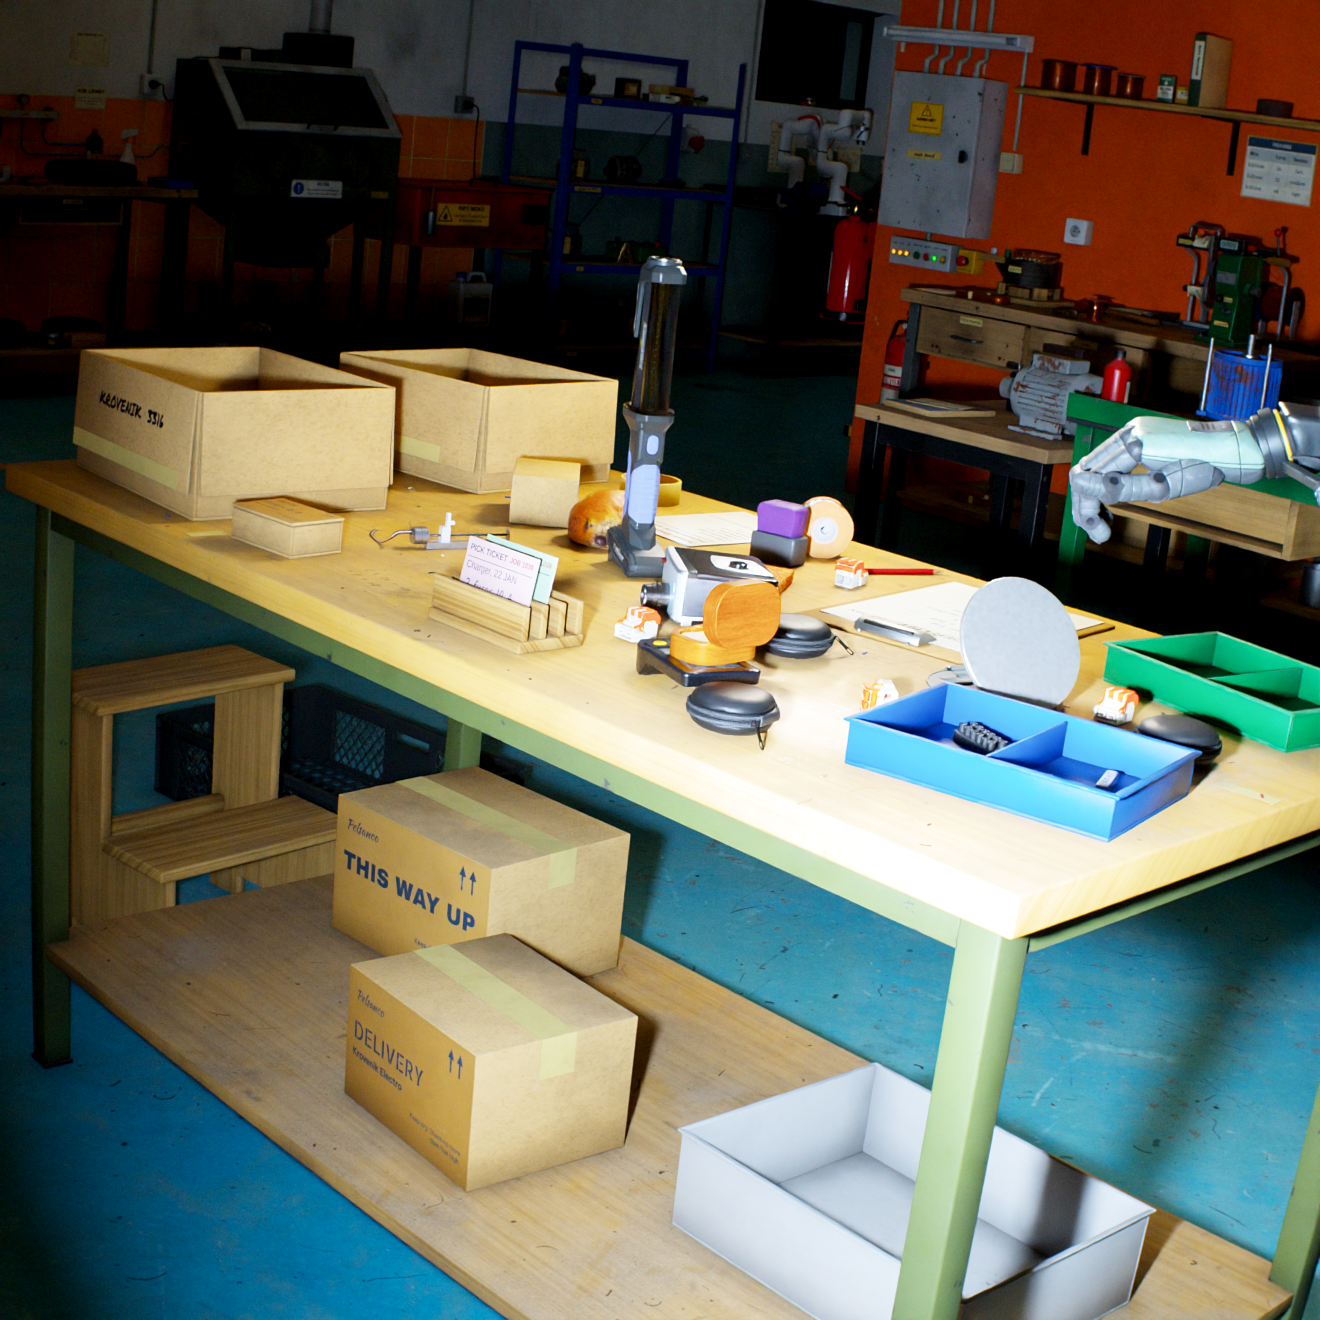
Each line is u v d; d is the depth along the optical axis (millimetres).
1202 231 6396
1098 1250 1990
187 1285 2252
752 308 11343
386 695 4561
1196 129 6359
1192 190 6402
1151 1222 2245
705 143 10765
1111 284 6681
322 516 2198
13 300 8292
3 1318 2131
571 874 2686
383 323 8920
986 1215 2212
